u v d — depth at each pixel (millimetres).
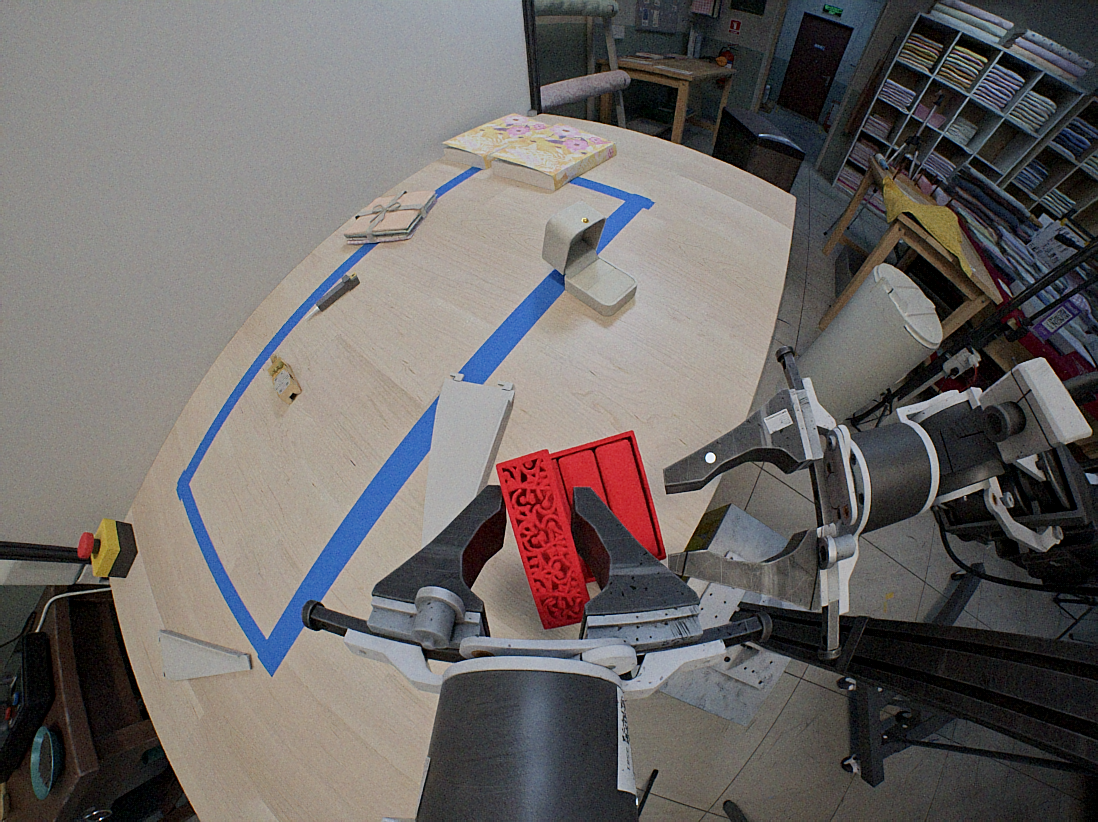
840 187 2014
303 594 227
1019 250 530
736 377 305
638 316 341
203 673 162
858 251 1334
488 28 383
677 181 474
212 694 155
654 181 471
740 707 362
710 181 480
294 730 156
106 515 210
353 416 308
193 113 153
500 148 497
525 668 66
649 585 108
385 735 168
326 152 357
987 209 685
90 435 179
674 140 1410
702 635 91
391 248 421
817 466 135
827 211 1816
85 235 114
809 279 1429
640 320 339
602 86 999
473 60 428
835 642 90
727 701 374
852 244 1336
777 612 335
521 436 291
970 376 851
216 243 284
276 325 379
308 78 242
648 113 1759
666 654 85
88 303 143
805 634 249
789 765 485
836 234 1372
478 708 55
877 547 813
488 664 68
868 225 1800
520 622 224
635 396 302
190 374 328
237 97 184
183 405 330
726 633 89
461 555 122
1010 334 410
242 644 193
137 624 172
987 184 605
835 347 753
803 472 999
